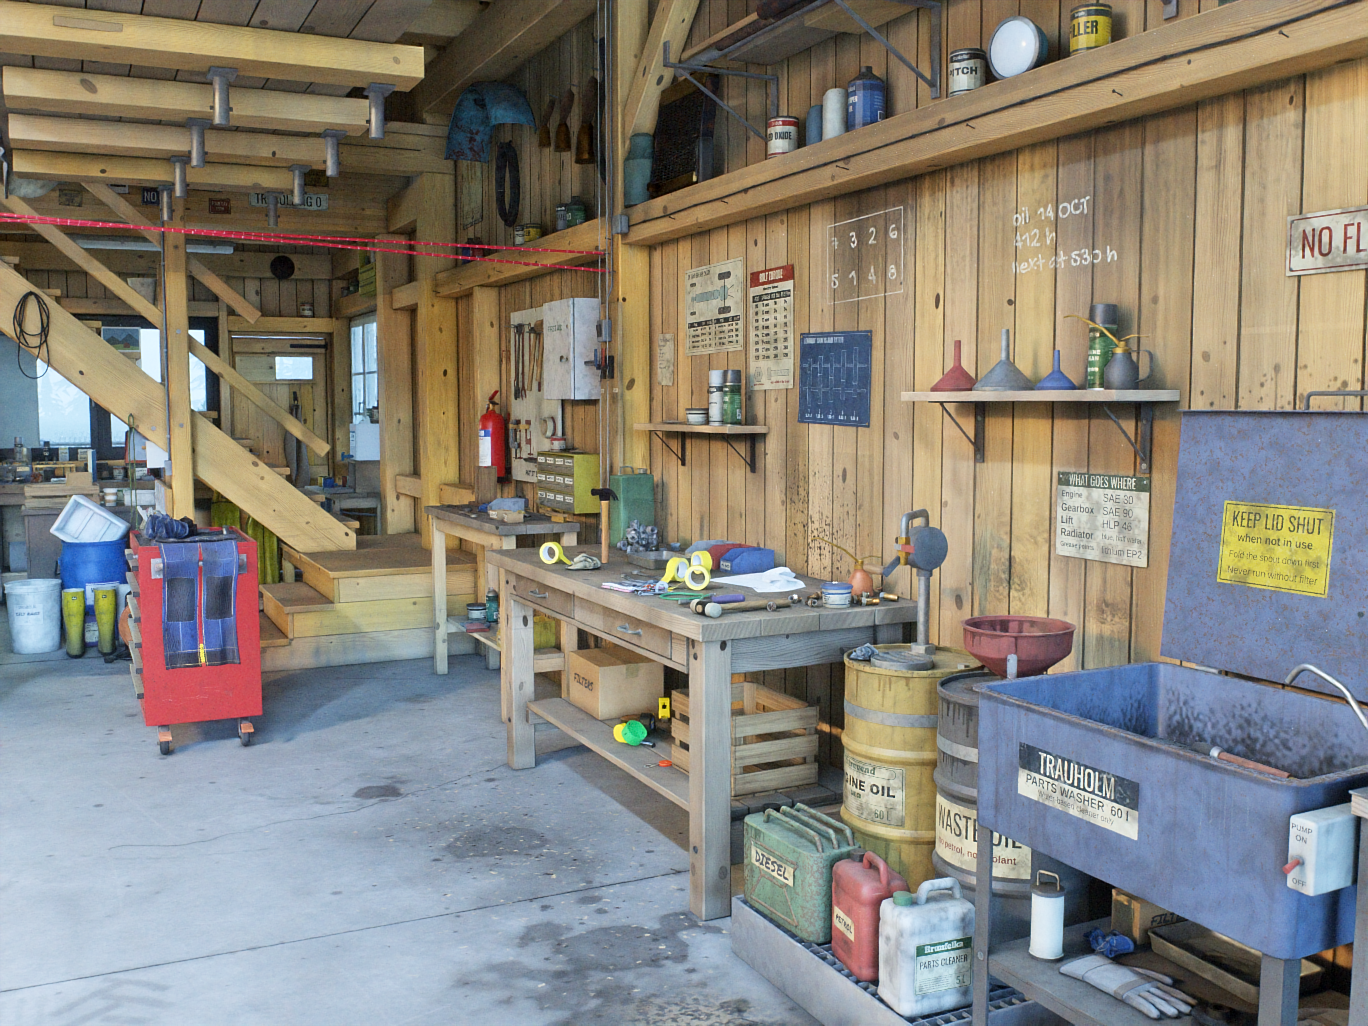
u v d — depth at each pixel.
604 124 5.670
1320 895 1.894
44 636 7.291
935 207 3.570
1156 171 2.847
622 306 5.250
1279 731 2.444
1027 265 3.241
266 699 6.150
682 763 3.993
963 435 3.500
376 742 5.371
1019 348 3.281
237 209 8.311
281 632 6.993
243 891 3.716
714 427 4.465
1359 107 2.388
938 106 3.323
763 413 4.492
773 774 3.768
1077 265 3.081
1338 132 2.431
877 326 3.847
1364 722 2.073
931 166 3.508
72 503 7.624
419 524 8.907
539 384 6.448
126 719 5.748
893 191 3.744
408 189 8.201
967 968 2.668
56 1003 3.001
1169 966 2.459
